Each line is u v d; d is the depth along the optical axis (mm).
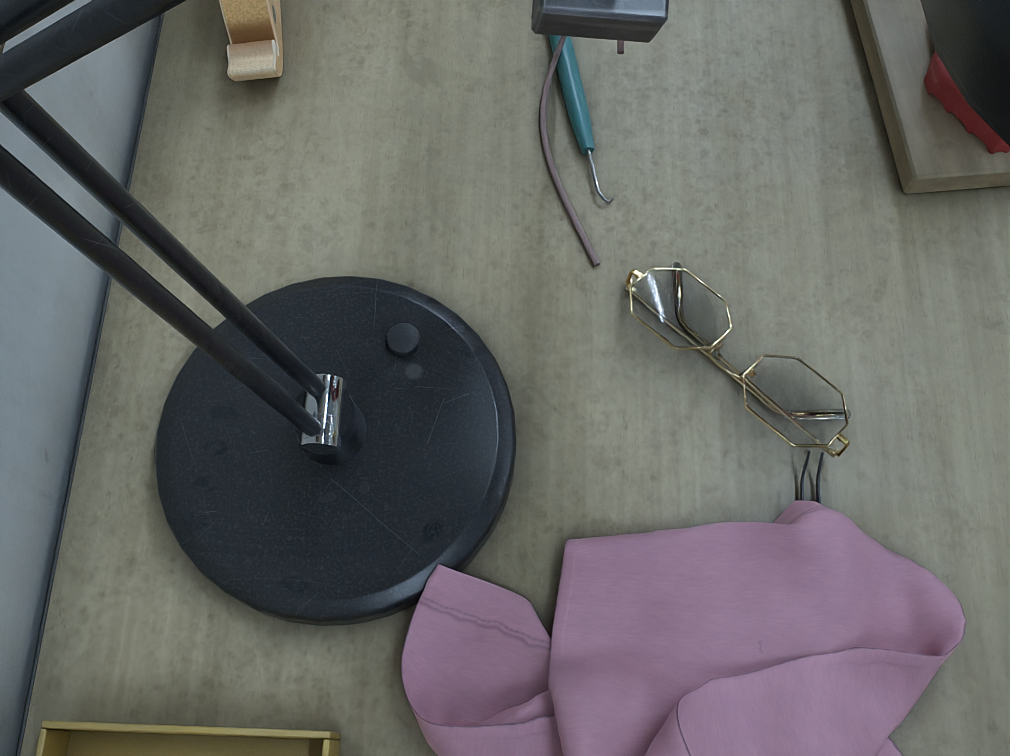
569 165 534
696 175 531
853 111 545
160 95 553
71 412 483
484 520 448
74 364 485
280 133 543
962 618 430
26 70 199
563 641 431
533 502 467
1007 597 449
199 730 405
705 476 471
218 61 561
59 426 471
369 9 574
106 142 515
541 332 498
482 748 408
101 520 465
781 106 547
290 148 540
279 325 480
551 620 447
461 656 439
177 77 558
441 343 477
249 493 449
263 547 441
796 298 504
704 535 446
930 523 461
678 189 528
